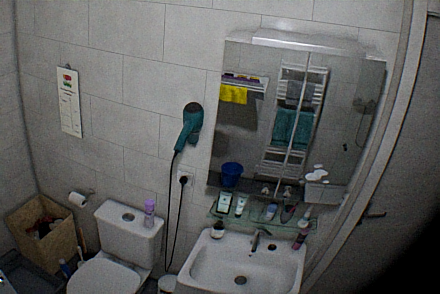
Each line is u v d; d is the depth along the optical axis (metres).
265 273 1.114
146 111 1.425
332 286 1.210
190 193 1.405
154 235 1.359
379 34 0.965
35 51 1.674
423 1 0.858
